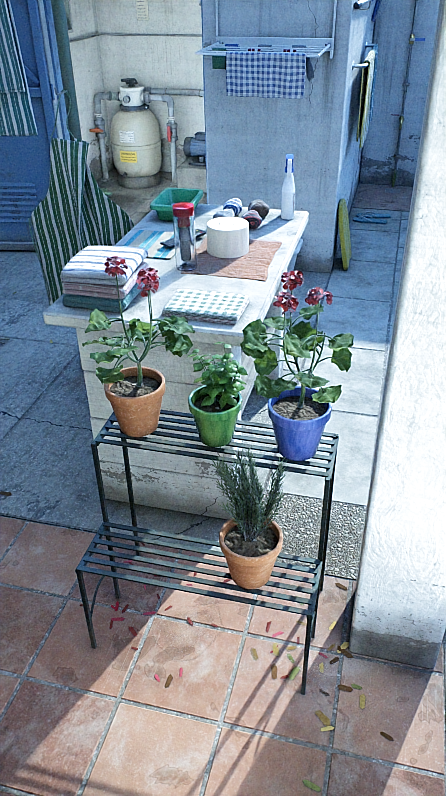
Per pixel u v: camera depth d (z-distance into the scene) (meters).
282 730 1.736
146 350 1.664
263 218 2.667
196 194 2.767
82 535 2.325
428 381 1.381
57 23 2.457
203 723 1.754
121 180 5.754
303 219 2.656
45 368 3.262
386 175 5.705
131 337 1.641
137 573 2.180
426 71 5.203
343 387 3.093
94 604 2.081
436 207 1.186
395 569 1.701
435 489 1.530
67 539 2.310
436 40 1.099
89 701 1.809
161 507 2.423
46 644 1.959
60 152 2.697
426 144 1.136
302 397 1.644
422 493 1.545
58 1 2.418
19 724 1.757
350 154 4.547
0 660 1.917
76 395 3.060
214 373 1.668
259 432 1.782
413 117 5.407
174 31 5.485
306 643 1.691
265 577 1.676
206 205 2.811
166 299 2.055
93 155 5.835
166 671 1.882
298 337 1.619
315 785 1.619
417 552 1.650
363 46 4.431
